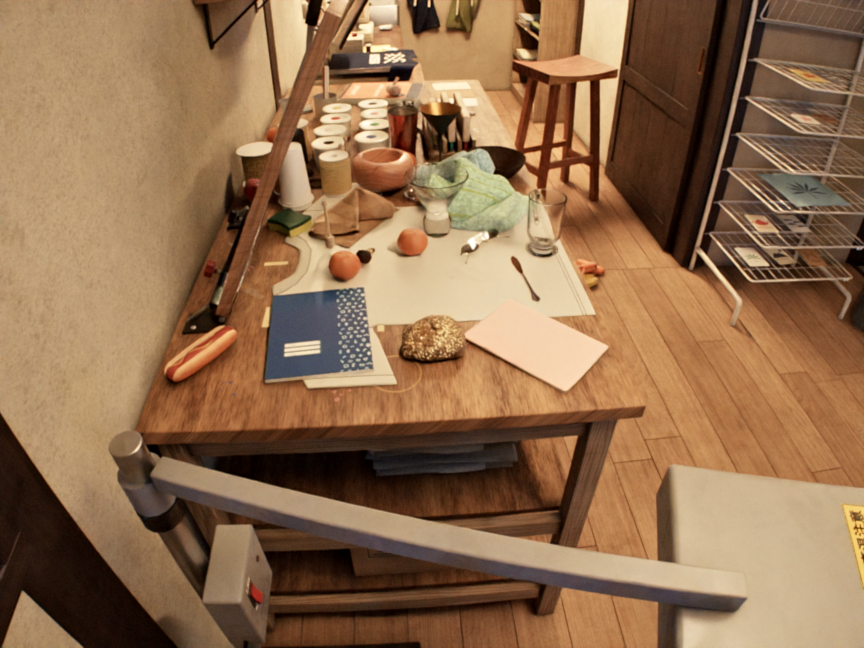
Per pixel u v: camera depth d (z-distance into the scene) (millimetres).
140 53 892
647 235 2911
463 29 4629
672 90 2538
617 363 955
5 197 546
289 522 537
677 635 454
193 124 1177
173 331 1045
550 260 1207
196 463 947
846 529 520
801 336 2250
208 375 939
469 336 1002
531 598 1424
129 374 850
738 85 2095
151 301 950
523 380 926
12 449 534
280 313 1058
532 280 1149
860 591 463
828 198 2100
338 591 1316
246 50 1630
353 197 1306
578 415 879
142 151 918
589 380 924
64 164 670
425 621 1380
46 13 598
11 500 521
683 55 2389
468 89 2244
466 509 1147
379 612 1398
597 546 1539
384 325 1042
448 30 4633
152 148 960
